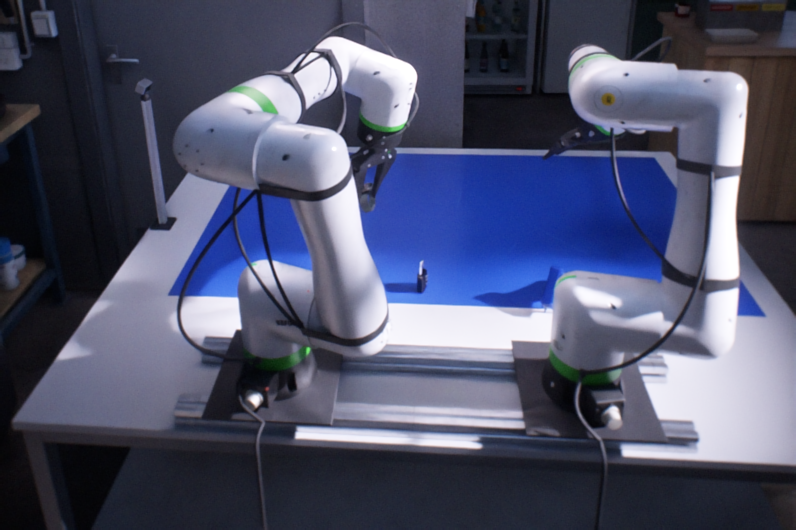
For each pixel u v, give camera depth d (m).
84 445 2.186
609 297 1.233
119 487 1.780
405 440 1.297
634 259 1.823
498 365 1.436
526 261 1.827
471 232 1.966
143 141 2.785
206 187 2.264
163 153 2.797
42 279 2.730
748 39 3.014
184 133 1.063
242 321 1.319
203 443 1.351
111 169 2.774
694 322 1.190
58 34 2.525
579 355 1.255
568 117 4.591
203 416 1.305
